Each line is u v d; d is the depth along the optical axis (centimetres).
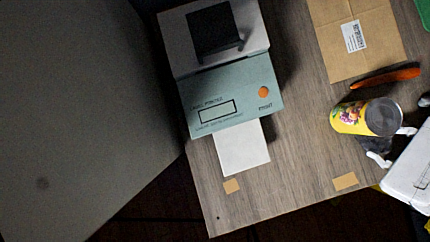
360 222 129.3
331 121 43.3
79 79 16.3
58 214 11.3
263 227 129.1
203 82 32.3
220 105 32.0
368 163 43.6
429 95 44.2
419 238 120.2
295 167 43.5
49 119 12.4
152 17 44.8
